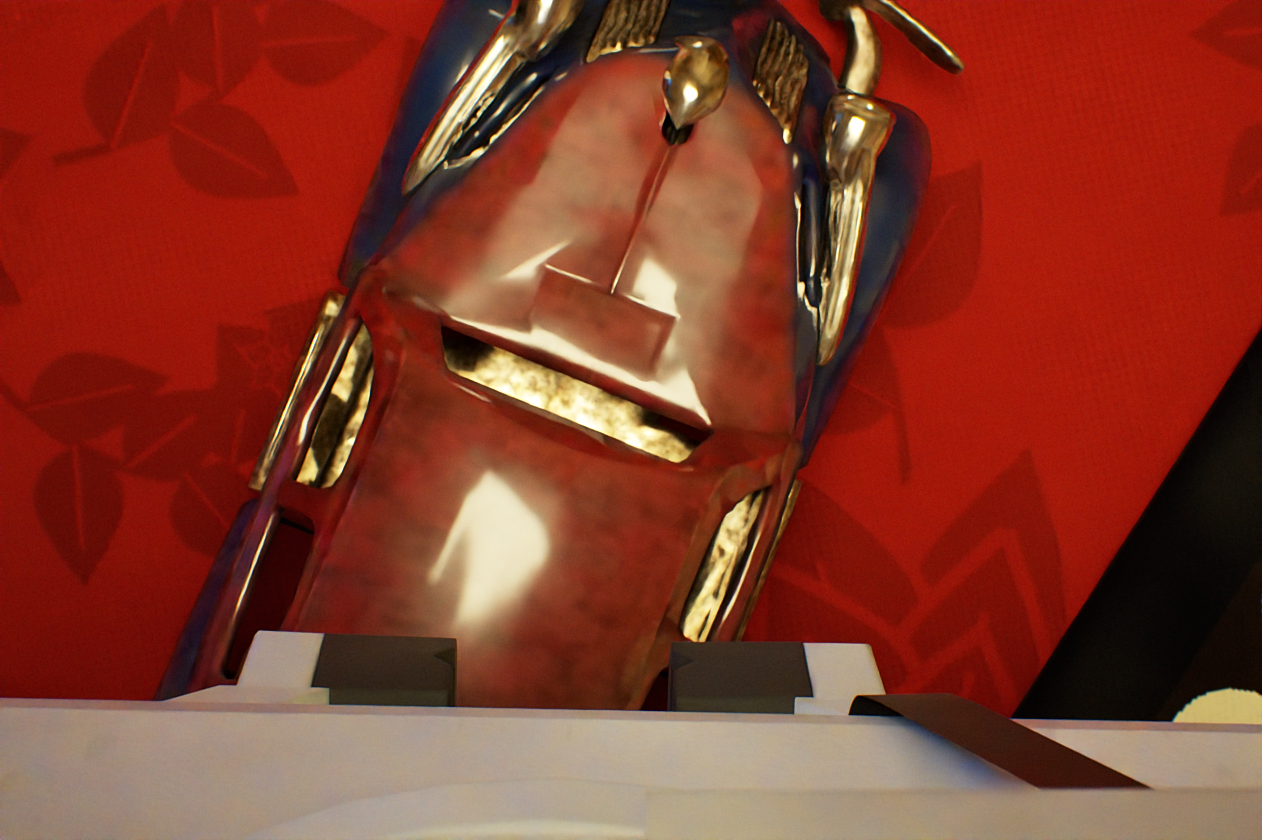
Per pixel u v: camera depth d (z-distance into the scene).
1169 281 0.403
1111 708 0.395
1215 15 0.405
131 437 0.393
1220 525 0.397
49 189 0.394
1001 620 0.399
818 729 0.192
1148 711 0.395
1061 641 0.397
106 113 0.395
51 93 0.395
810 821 0.092
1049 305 0.401
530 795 0.138
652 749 0.188
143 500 0.392
